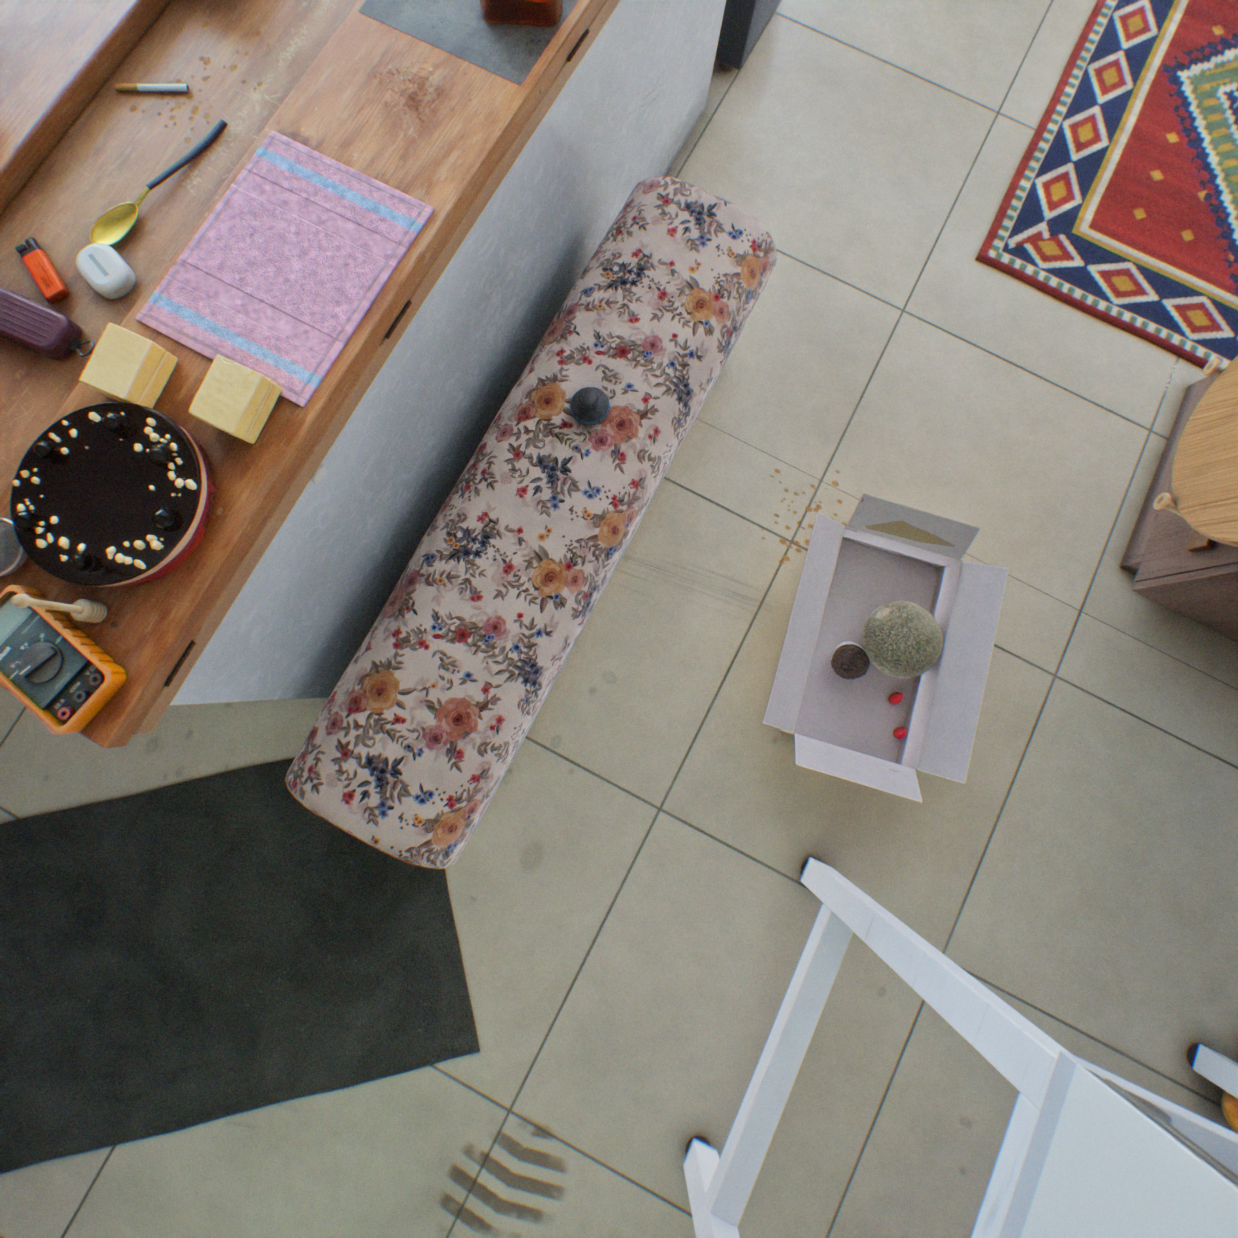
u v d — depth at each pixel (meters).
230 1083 1.383
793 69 1.876
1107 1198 0.548
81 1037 1.392
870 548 1.624
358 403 0.858
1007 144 1.845
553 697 1.548
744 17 1.678
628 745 1.531
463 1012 1.418
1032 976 1.456
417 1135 1.376
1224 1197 0.473
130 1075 1.381
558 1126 1.384
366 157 0.850
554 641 1.177
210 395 0.736
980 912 1.479
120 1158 1.356
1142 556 1.566
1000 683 1.573
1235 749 1.555
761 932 1.463
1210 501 1.317
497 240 1.070
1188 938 1.477
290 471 0.789
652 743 1.533
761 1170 1.377
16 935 1.426
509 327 1.300
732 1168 1.183
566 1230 1.350
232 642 0.911
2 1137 1.354
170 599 0.742
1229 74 1.897
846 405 1.693
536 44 0.886
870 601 1.601
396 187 0.843
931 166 1.827
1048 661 1.585
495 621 1.139
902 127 1.848
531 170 1.059
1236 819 1.526
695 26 1.436
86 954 1.422
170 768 1.500
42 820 1.470
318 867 1.465
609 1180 1.368
